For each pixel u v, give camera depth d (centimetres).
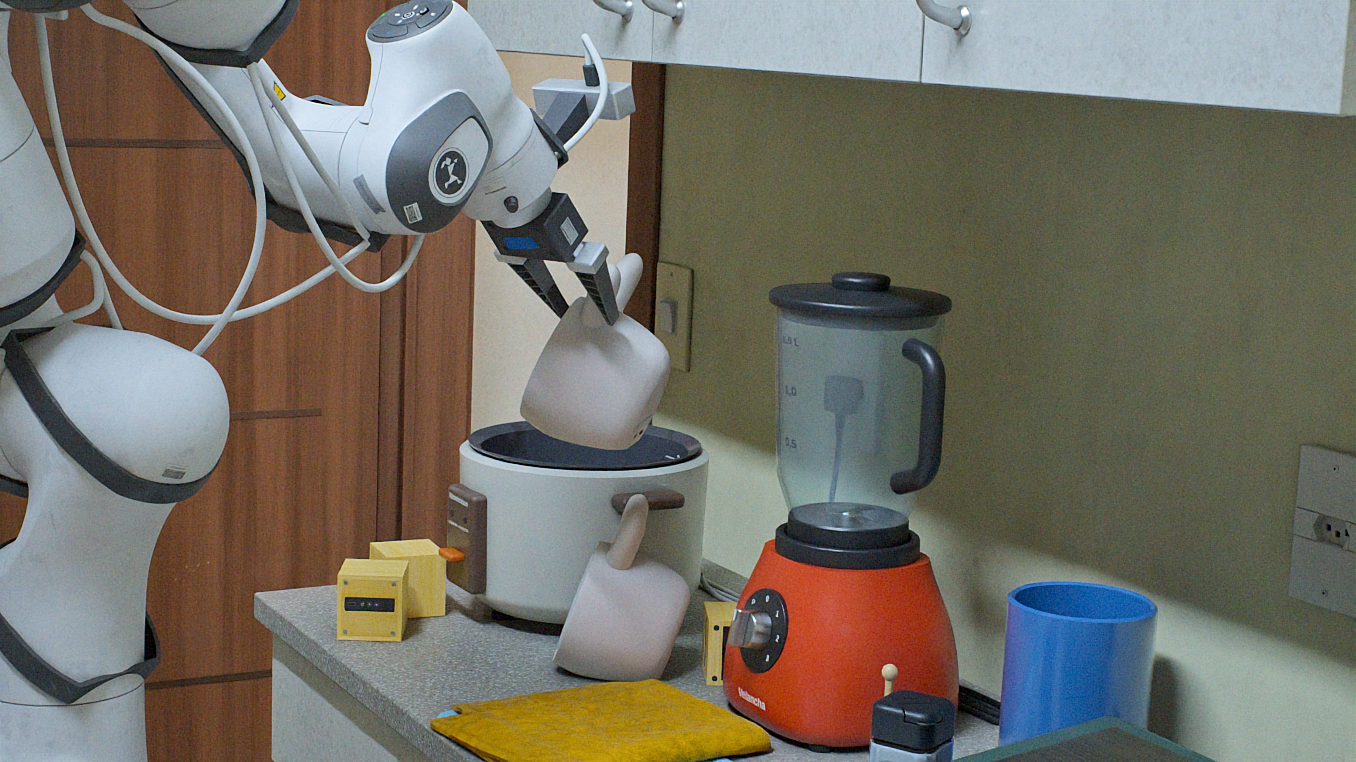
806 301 177.0
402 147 156.4
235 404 316.7
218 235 311.5
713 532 243.8
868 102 213.3
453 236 333.6
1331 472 161.0
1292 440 165.6
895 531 182.5
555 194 173.5
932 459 174.3
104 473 135.7
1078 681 167.8
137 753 146.5
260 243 144.1
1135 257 180.3
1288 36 122.3
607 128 362.4
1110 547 184.7
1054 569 191.3
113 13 299.5
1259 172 167.4
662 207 250.7
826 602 179.0
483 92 162.7
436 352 335.3
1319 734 164.6
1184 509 176.5
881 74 157.2
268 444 320.1
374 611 205.3
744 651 184.9
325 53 314.5
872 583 179.9
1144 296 179.5
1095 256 184.7
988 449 198.9
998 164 195.7
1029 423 193.5
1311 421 163.9
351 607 205.1
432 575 214.0
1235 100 126.1
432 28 158.9
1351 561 159.7
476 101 162.4
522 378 362.0
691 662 203.1
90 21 298.2
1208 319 173.0
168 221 307.7
